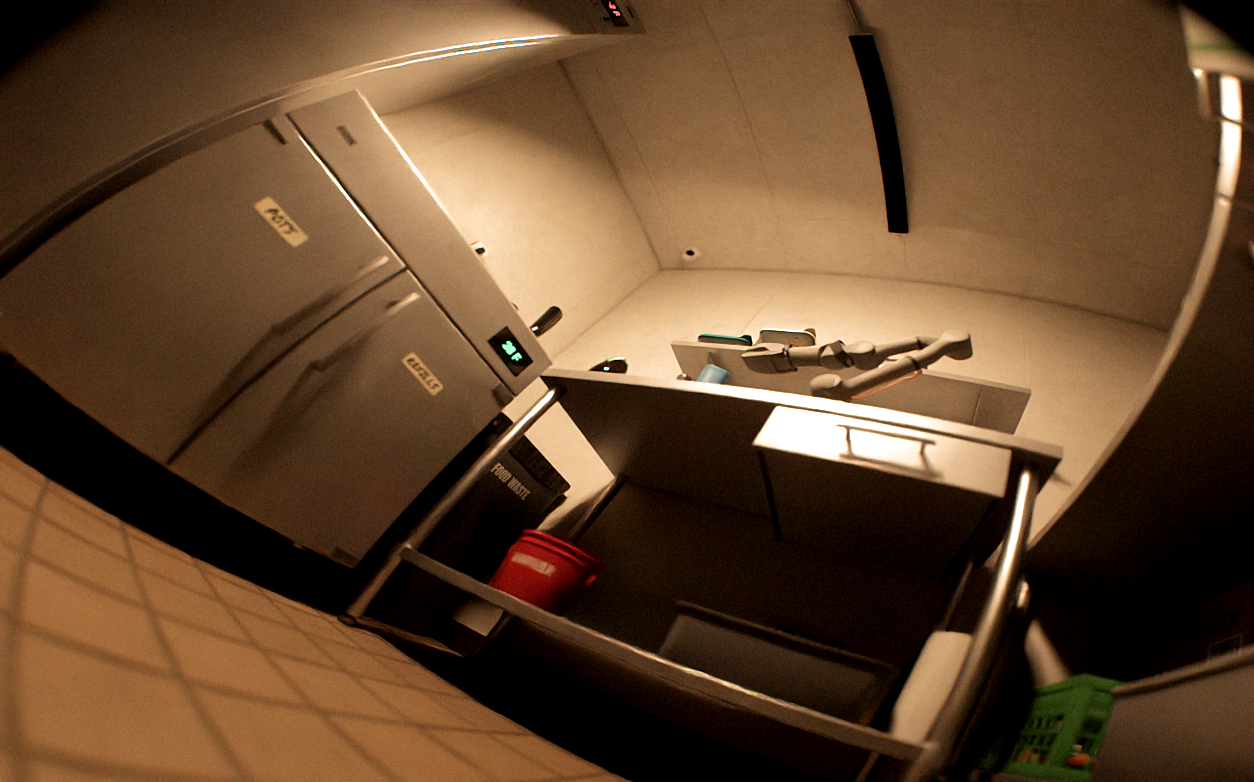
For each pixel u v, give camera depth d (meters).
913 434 0.792
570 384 1.203
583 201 2.032
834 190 1.730
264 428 0.691
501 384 1.084
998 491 0.674
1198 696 0.235
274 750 0.266
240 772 0.211
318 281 0.656
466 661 1.319
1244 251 0.188
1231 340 0.293
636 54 1.266
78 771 0.103
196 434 0.604
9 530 0.233
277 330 0.598
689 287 2.495
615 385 1.120
